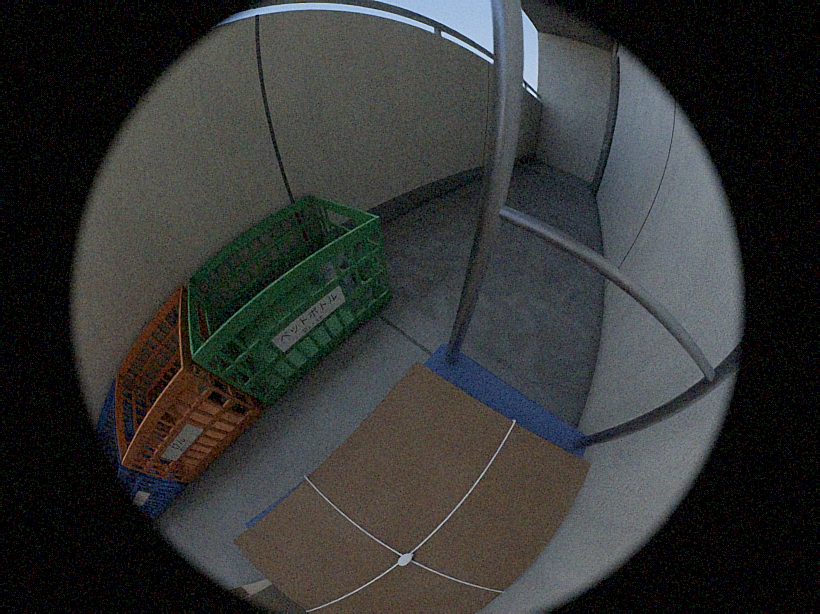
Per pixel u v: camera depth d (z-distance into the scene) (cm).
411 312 65.4
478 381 35.2
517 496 17.0
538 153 232.1
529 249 84.6
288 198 56.4
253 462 35.5
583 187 175.8
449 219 100.8
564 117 157.3
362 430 24.8
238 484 29.8
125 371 19.7
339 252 42.3
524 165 201.8
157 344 33.9
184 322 30.7
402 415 26.1
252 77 20.4
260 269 60.1
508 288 70.0
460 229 94.5
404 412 26.4
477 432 23.8
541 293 67.9
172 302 35.8
